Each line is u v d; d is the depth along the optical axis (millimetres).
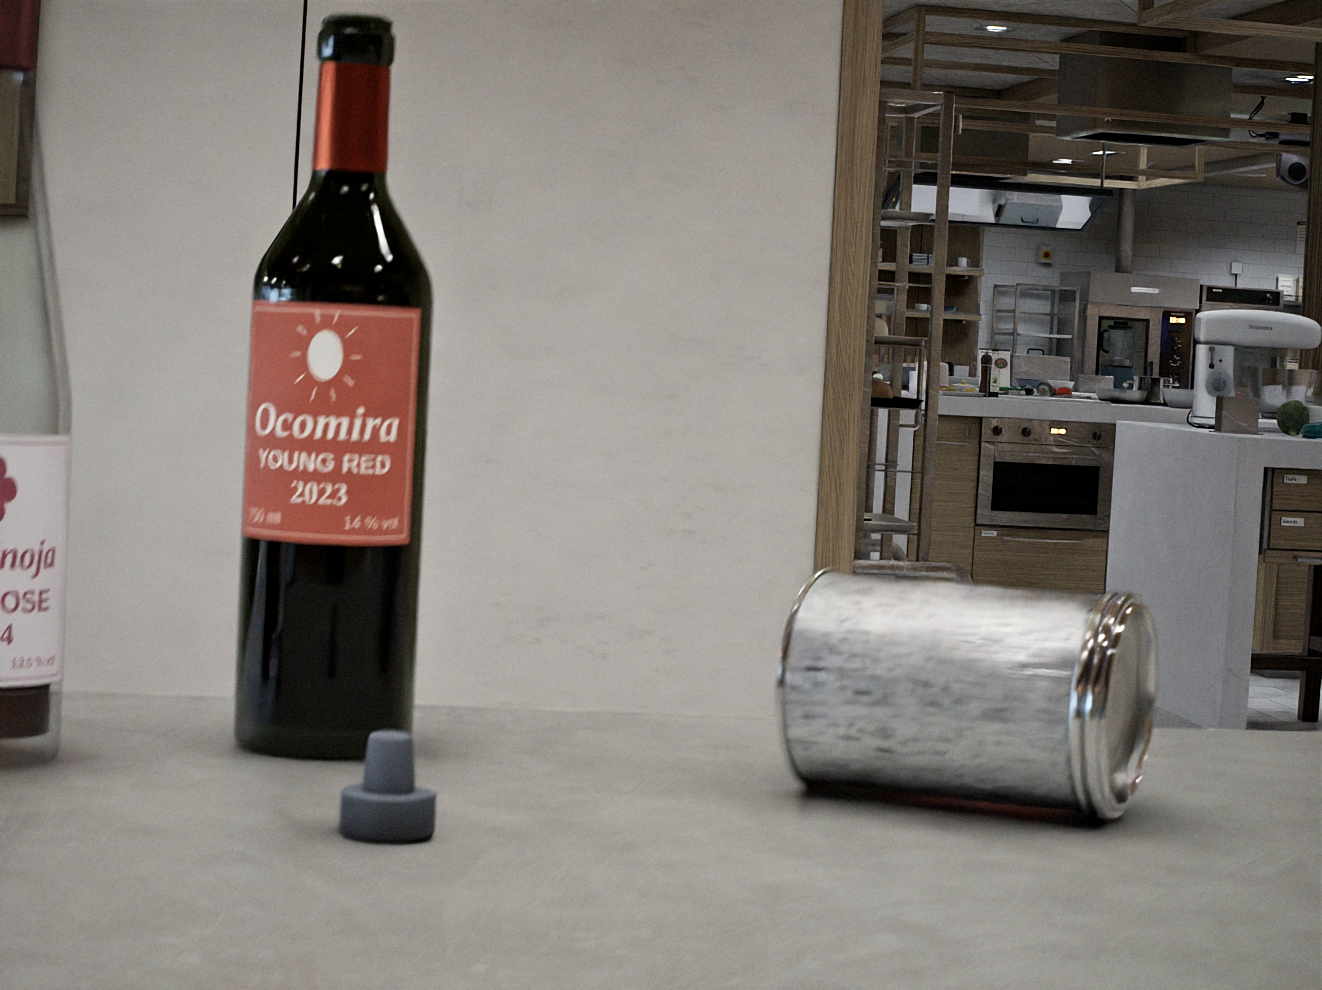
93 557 4525
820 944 788
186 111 4493
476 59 4552
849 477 4684
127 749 1070
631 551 4648
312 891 823
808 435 4675
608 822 971
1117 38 11623
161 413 4523
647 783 1061
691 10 4595
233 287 4524
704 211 4623
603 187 4597
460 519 4604
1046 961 779
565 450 4620
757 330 4650
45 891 798
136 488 4526
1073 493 11924
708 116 4612
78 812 928
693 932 796
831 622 1036
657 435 4639
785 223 4643
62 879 816
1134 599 1022
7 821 903
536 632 4635
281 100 4513
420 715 1213
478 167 4566
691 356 4638
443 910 807
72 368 4498
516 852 905
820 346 4667
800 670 1034
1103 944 805
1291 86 12499
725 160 4621
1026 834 988
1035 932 818
